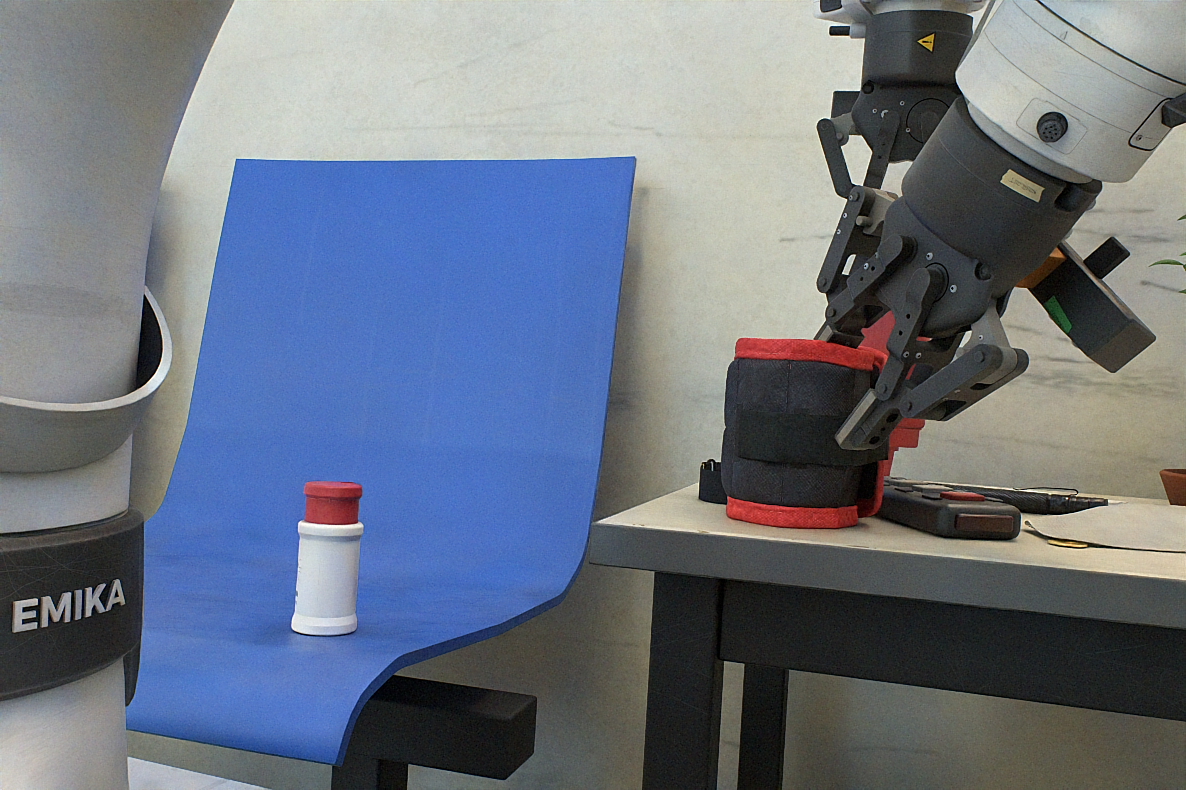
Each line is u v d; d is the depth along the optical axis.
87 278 0.244
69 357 0.243
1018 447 0.982
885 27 0.747
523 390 1.021
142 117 0.247
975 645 0.536
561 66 1.111
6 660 0.229
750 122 1.054
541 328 1.028
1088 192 0.454
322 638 0.676
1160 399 0.948
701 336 1.068
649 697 0.576
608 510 1.095
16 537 0.233
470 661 1.139
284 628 0.708
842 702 1.027
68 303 0.240
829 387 0.562
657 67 1.081
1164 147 0.948
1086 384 0.966
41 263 0.233
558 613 1.111
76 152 0.234
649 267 1.083
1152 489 0.950
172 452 1.248
